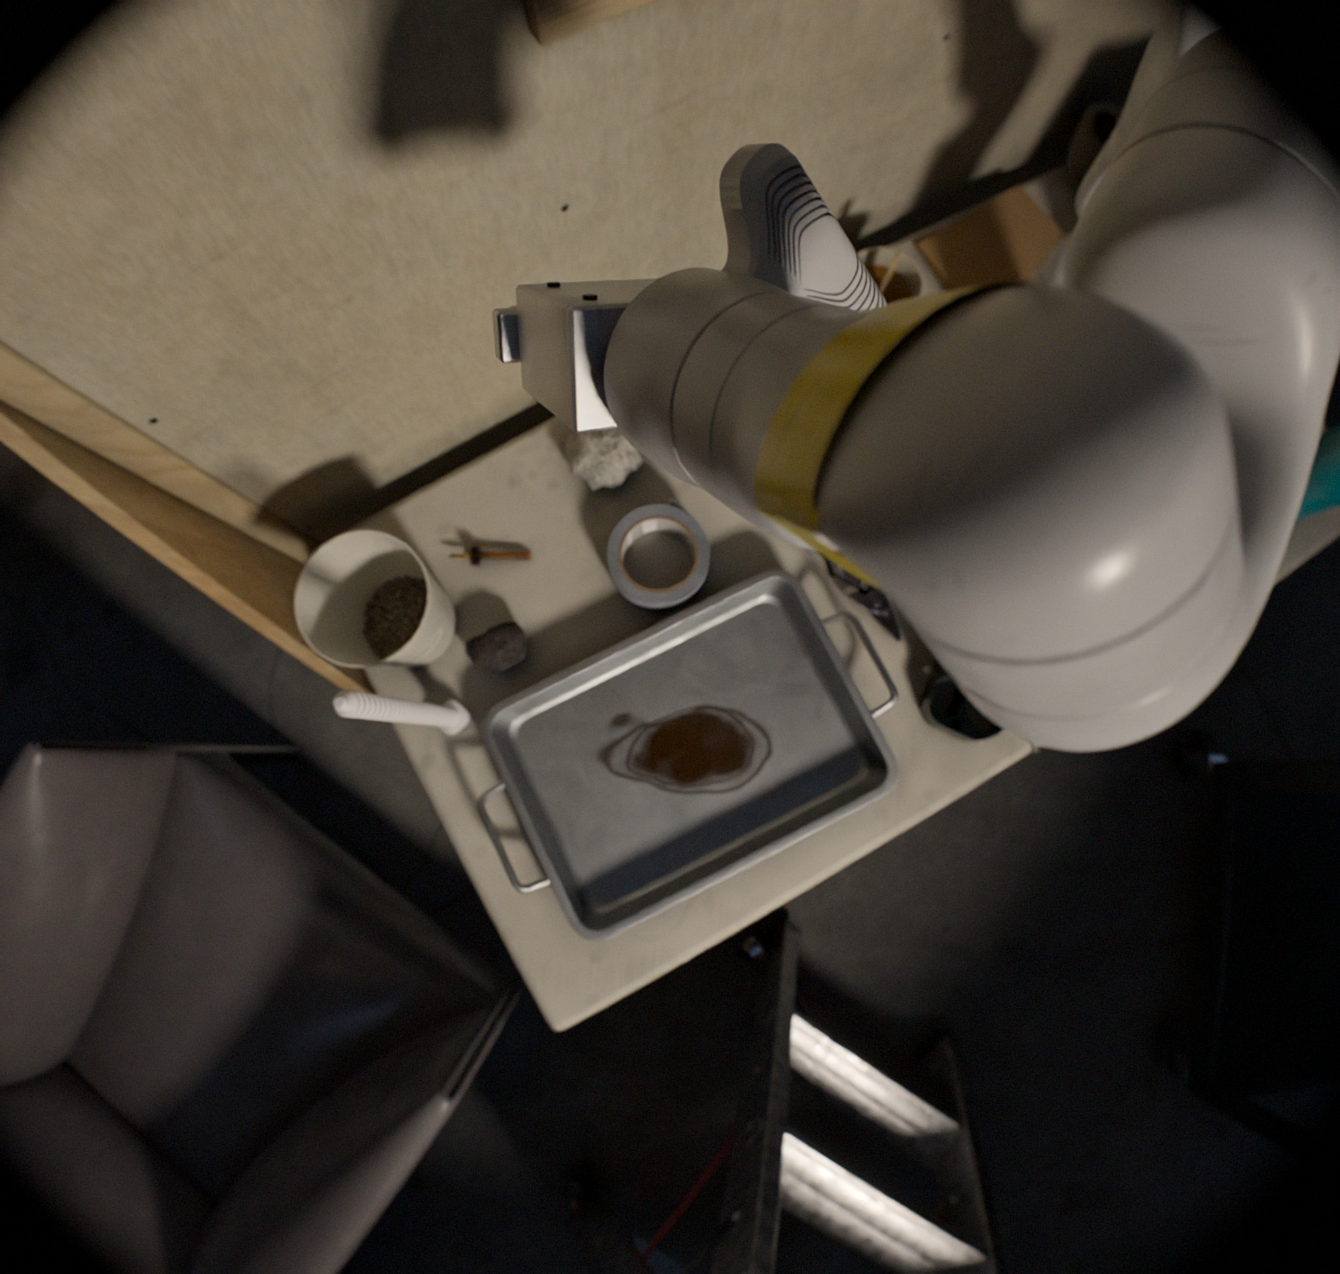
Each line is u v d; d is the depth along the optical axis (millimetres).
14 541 1603
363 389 678
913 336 145
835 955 1454
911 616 143
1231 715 1511
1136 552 106
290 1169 801
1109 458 103
